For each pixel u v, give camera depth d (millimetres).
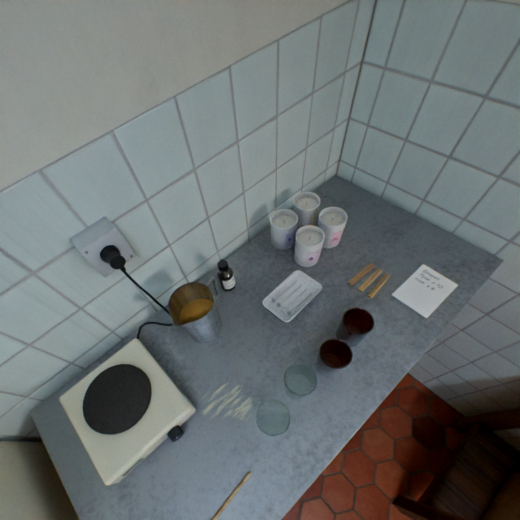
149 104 425
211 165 580
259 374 646
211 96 484
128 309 690
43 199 410
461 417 1297
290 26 500
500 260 720
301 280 750
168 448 591
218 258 814
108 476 521
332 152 867
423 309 673
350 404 594
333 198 888
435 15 546
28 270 463
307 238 723
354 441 1343
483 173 655
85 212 464
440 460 1270
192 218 640
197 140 520
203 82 459
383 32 623
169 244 645
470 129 620
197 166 559
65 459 602
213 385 645
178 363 679
